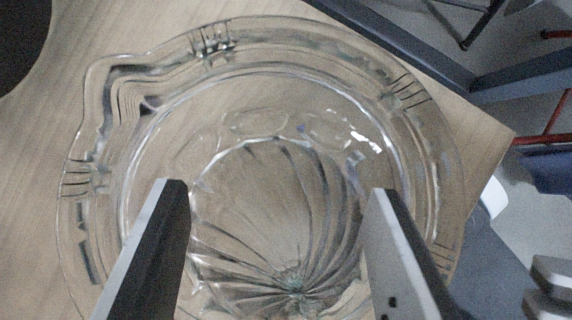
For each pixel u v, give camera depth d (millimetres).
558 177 699
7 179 237
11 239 240
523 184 864
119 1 232
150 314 74
